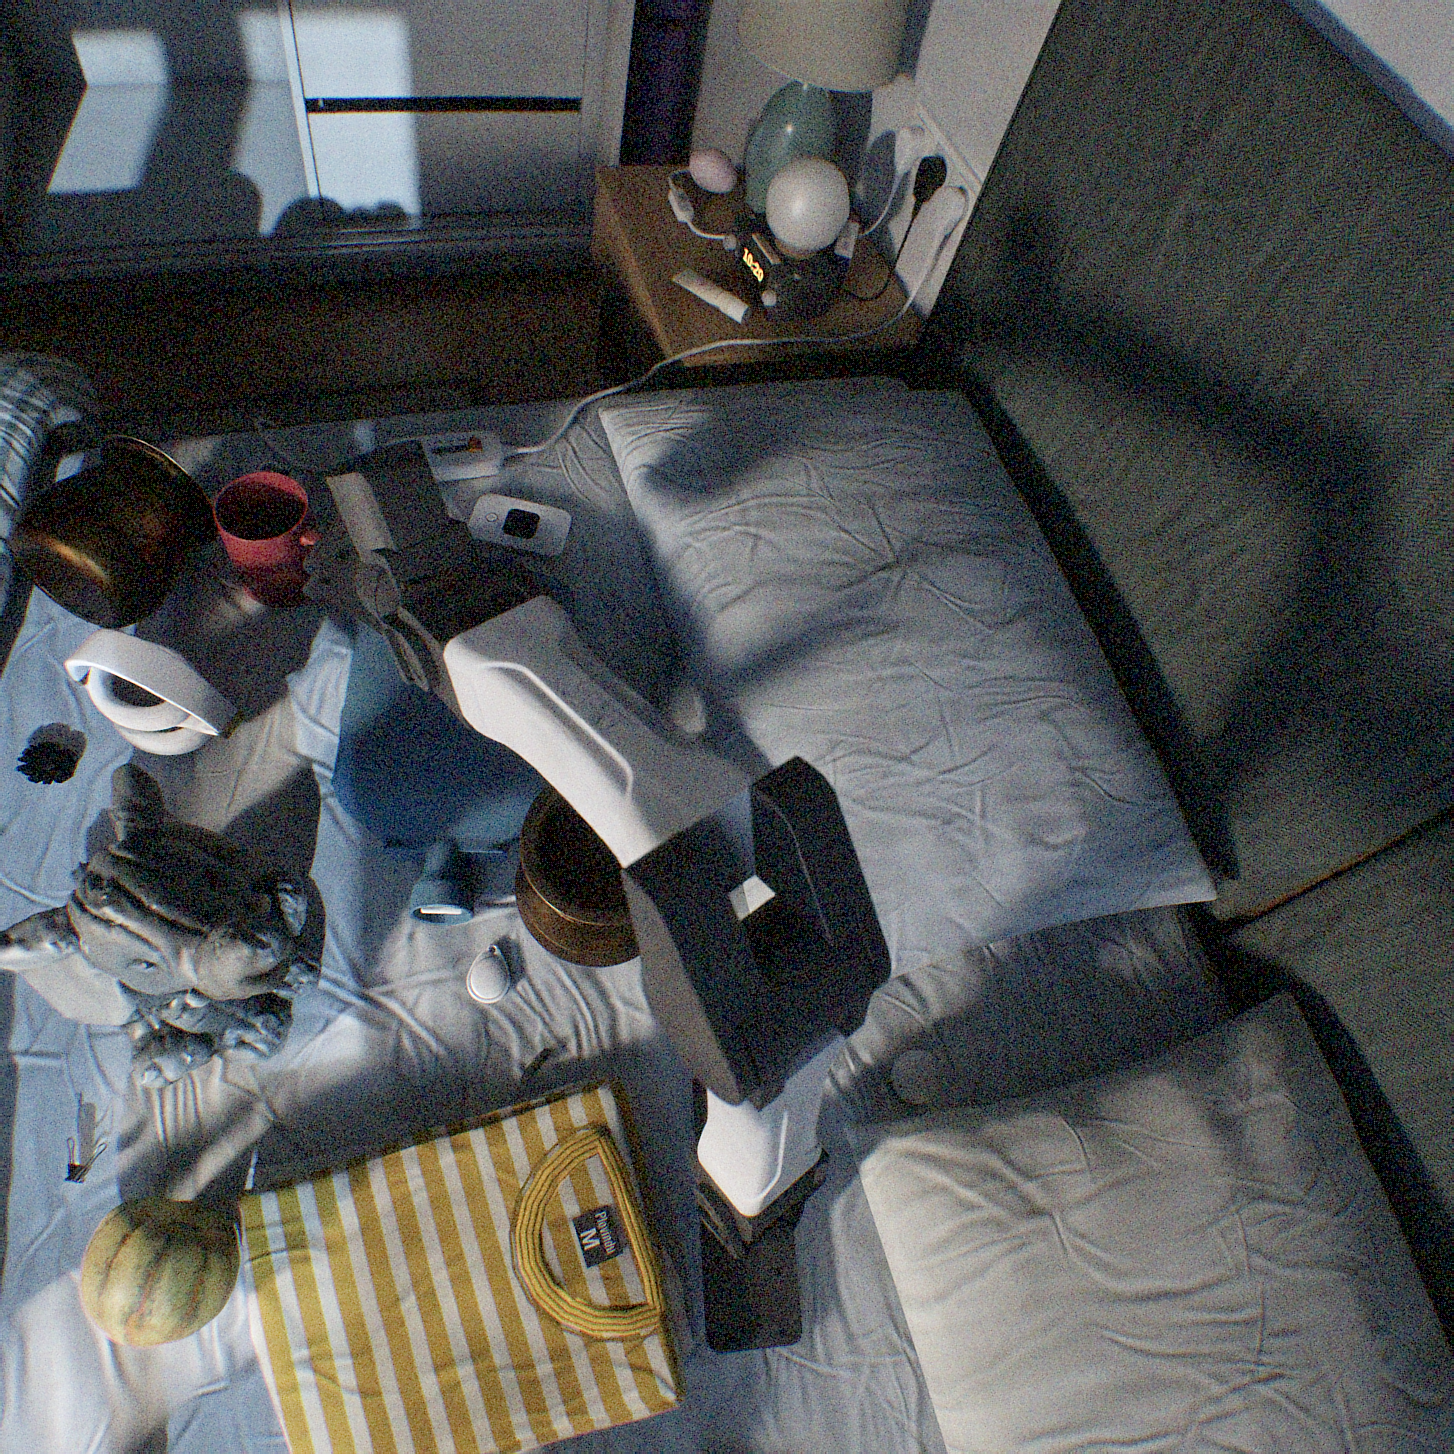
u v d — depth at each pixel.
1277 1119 0.715
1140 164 0.837
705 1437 0.628
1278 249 0.726
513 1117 0.668
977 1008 0.825
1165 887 0.841
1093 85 0.870
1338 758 0.771
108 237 1.688
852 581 0.854
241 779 0.785
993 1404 0.593
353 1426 0.556
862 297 1.338
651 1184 0.701
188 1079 0.666
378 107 1.966
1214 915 0.945
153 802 0.566
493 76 1.693
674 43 1.768
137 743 0.745
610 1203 0.653
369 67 1.604
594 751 0.407
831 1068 0.772
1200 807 0.931
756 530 0.873
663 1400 0.603
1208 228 0.784
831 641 0.822
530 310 1.948
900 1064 0.755
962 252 1.125
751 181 1.347
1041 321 1.011
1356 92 0.644
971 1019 0.819
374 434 0.992
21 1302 0.575
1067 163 0.925
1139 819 0.838
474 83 1.692
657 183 1.372
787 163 1.178
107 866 0.529
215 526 0.842
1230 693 0.867
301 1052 0.692
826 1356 0.668
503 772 0.783
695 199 1.371
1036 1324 0.610
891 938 0.747
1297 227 0.706
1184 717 0.928
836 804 0.385
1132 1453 0.571
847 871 0.393
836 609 0.837
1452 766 0.680
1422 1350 0.644
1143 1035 0.846
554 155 1.870
